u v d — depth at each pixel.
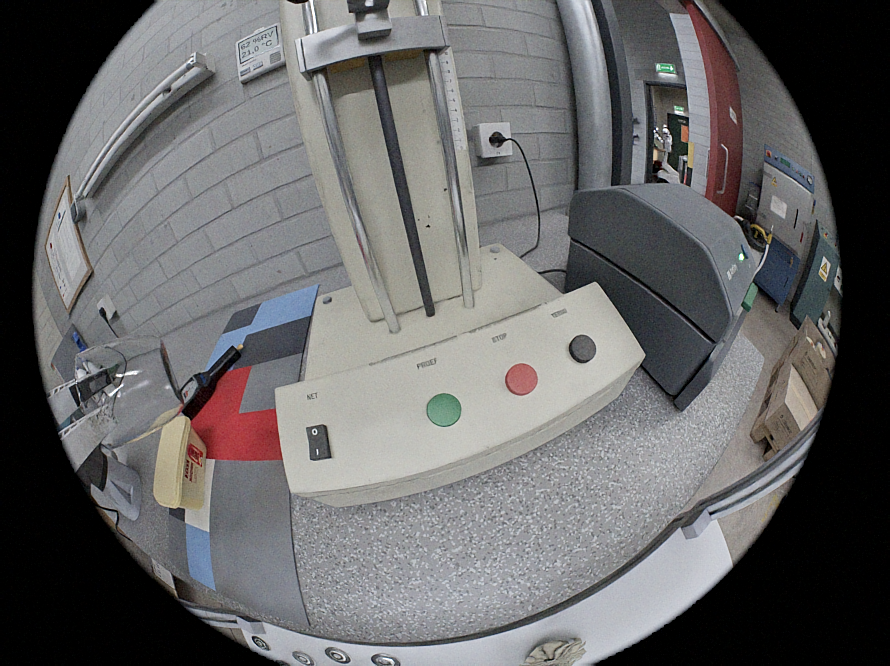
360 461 0.142
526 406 0.160
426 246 0.259
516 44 0.386
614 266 0.244
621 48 0.310
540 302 0.276
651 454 0.147
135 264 0.344
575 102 0.502
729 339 0.133
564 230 0.550
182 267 0.429
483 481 0.181
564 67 0.436
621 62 0.338
